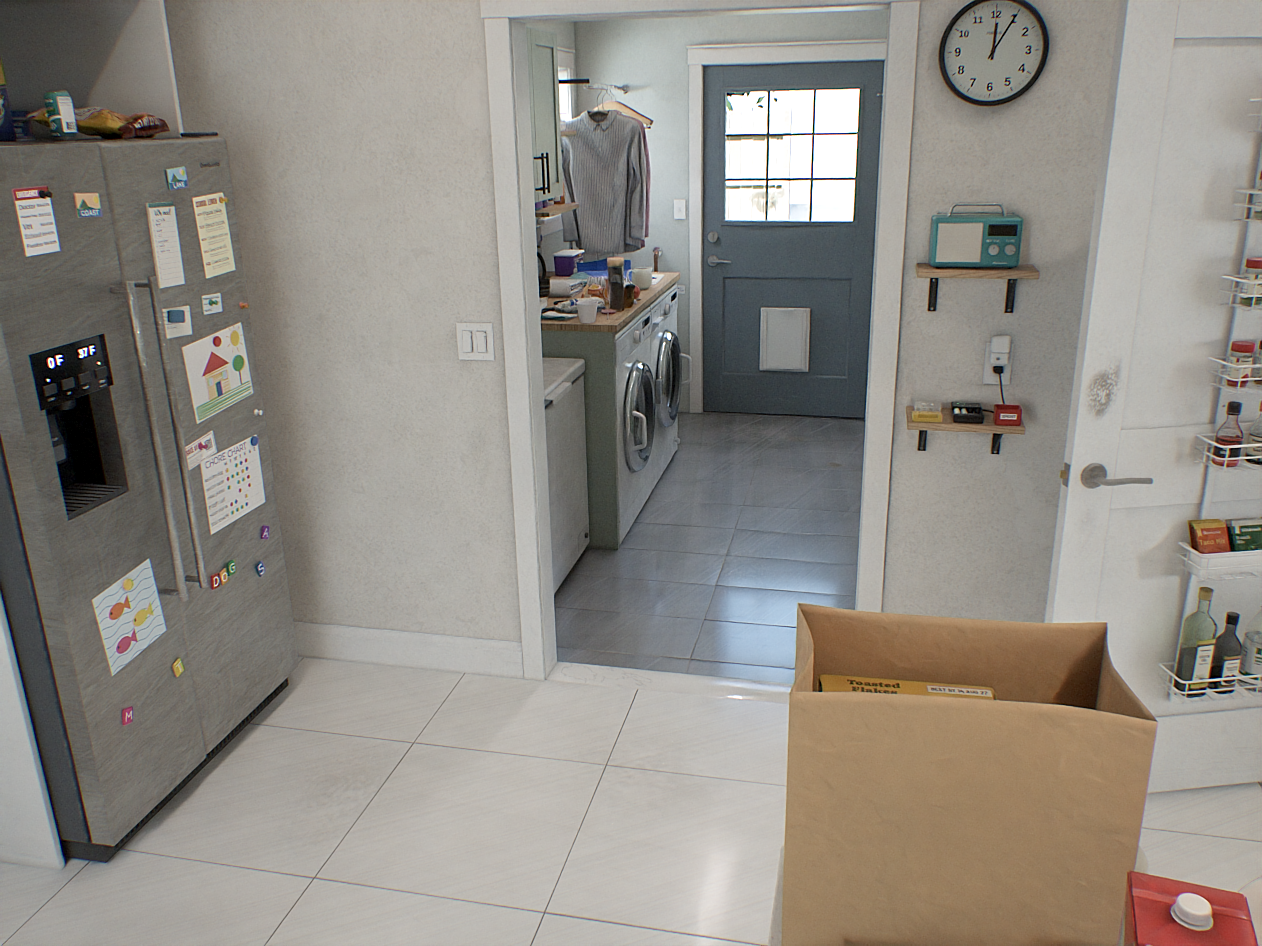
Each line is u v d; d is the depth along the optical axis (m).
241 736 3.214
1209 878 2.547
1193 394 2.487
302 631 3.646
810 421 6.341
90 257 2.428
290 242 3.198
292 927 2.450
